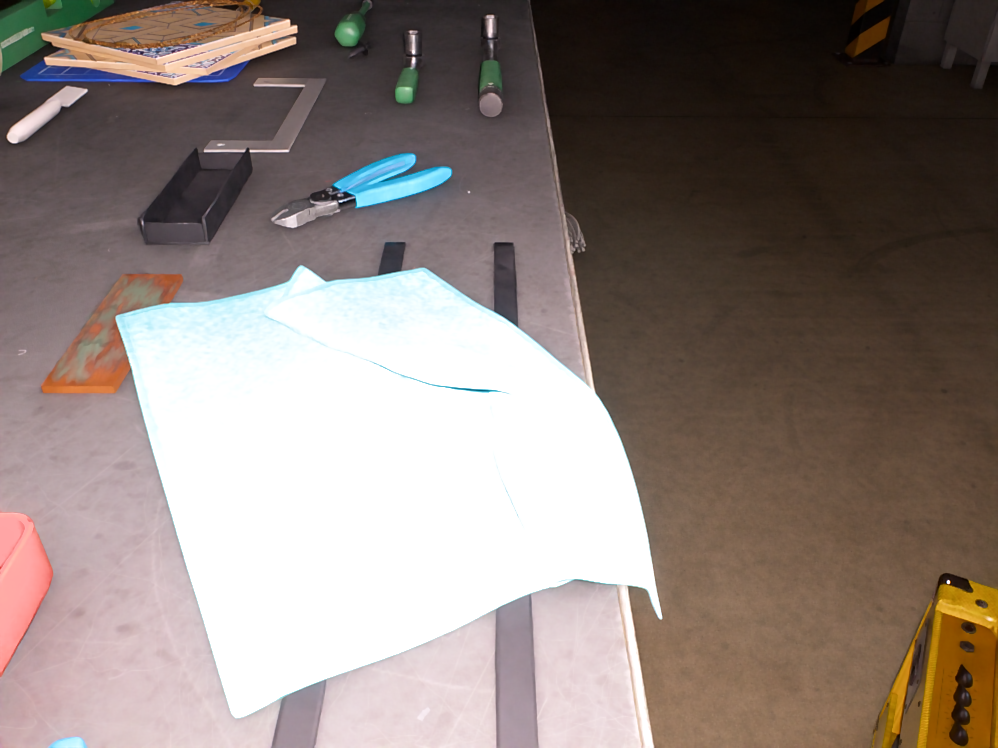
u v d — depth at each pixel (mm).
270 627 348
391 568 375
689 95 3745
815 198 2847
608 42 4468
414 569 376
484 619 355
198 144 801
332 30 1155
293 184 726
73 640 345
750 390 1956
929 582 1495
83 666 335
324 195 672
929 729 912
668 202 2809
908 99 3728
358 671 334
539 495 393
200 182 722
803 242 2578
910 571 1515
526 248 632
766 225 2673
